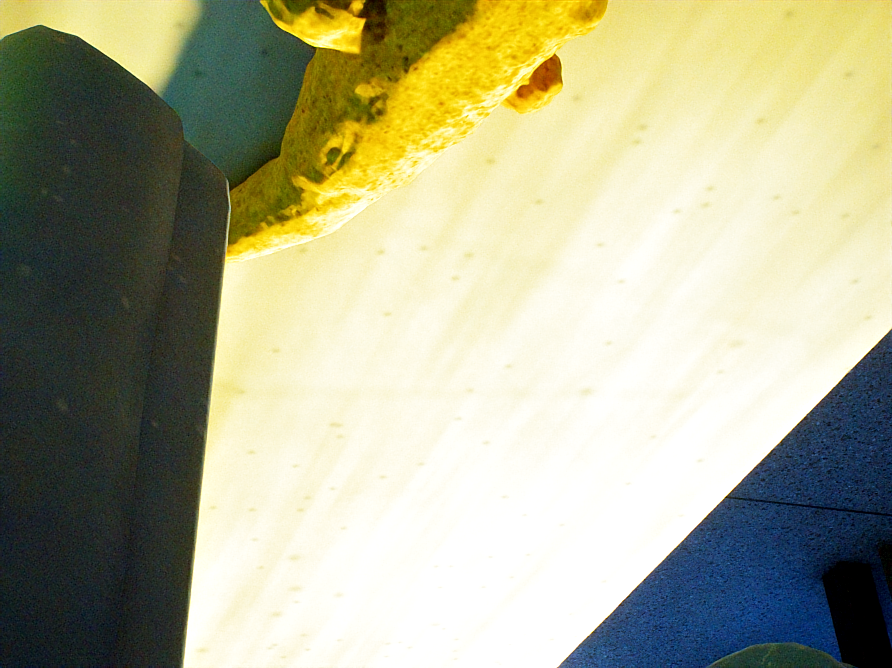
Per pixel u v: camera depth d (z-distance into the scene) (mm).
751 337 175
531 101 126
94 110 62
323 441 186
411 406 181
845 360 180
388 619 226
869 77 142
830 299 170
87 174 59
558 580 220
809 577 2244
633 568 219
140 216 60
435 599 222
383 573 214
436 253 158
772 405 187
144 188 61
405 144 126
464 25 114
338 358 172
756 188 154
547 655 241
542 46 115
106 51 132
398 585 218
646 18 134
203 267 63
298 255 157
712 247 161
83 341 53
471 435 187
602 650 2396
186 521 53
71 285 55
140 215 60
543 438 189
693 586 2239
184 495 54
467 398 180
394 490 196
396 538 206
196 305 61
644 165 150
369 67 120
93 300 55
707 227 158
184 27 131
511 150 146
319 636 229
